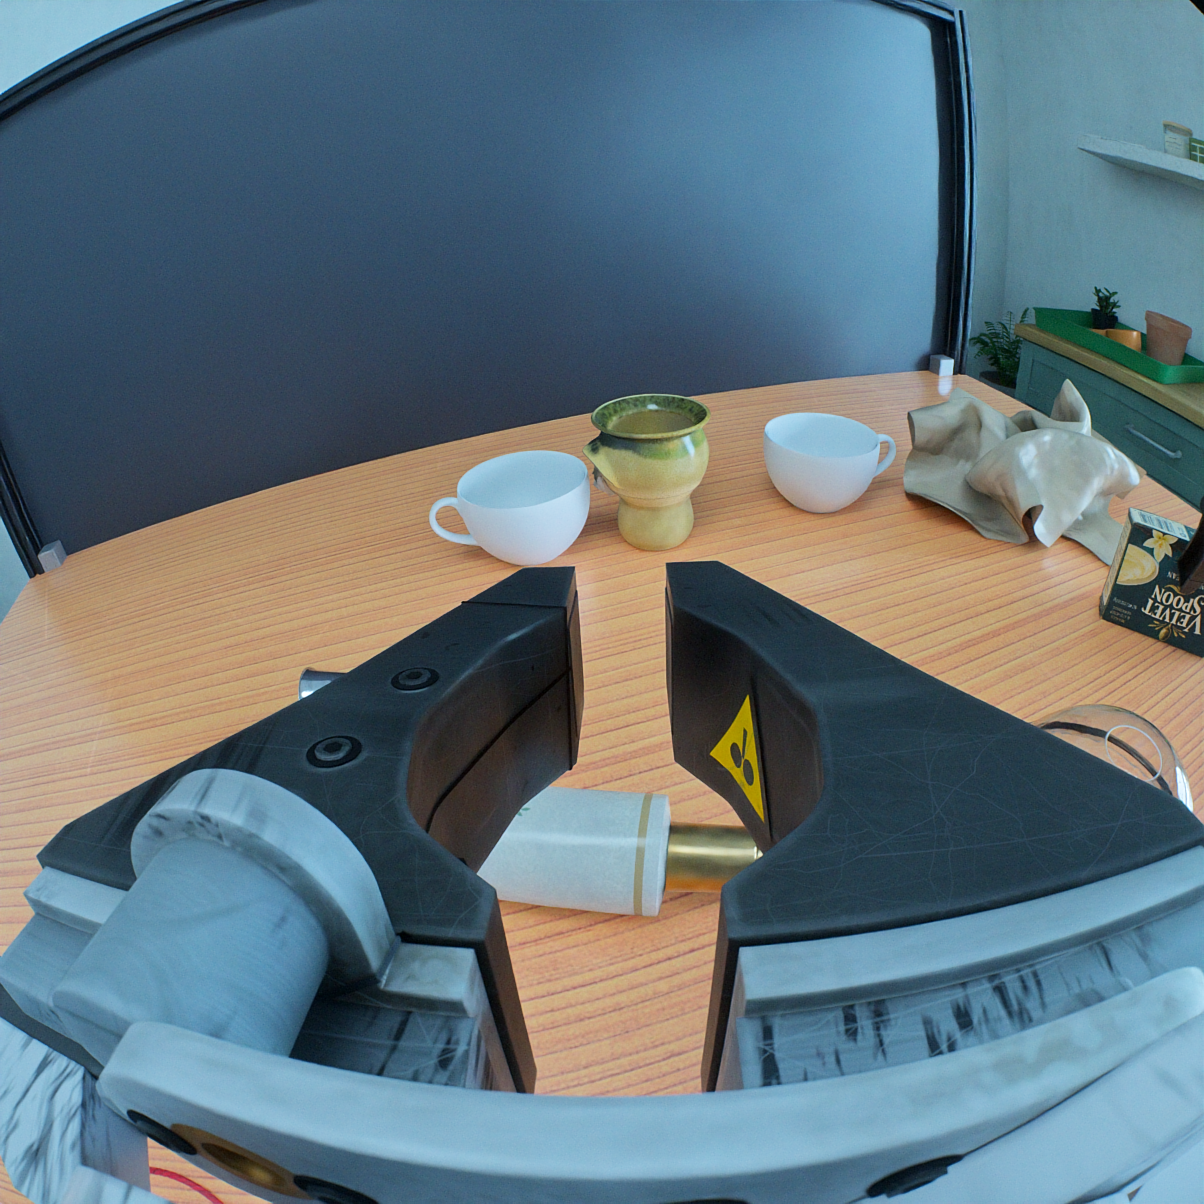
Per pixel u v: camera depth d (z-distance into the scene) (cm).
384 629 47.3
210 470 67.7
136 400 59.8
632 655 42.7
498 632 8.3
